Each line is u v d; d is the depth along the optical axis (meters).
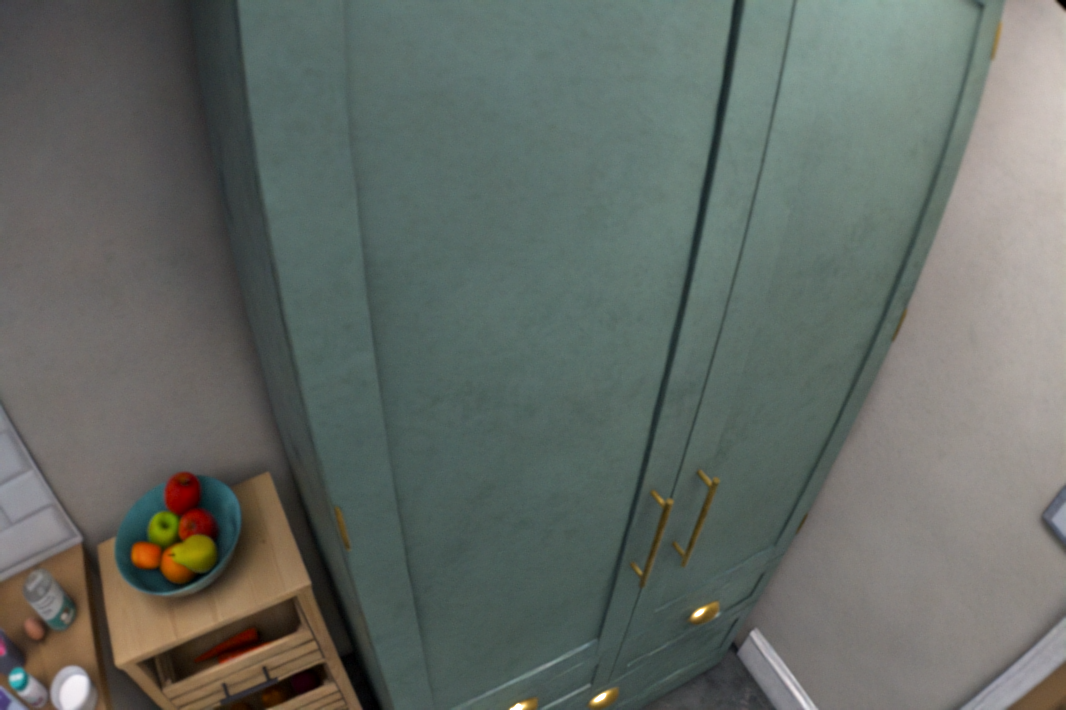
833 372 1.059
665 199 0.607
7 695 0.805
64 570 1.152
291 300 0.491
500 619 1.093
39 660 1.028
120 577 1.164
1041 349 0.847
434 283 0.560
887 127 0.652
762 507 1.326
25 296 0.795
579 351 0.719
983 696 1.186
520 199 0.534
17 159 0.630
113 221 0.808
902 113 0.641
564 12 0.404
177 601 1.142
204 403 1.163
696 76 0.501
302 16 0.319
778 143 0.597
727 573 1.484
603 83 0.473
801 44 0.498
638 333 0.743
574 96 0.473
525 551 0.974
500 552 0.942
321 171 0.420
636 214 0.606
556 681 1.426
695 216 0.643
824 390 1.090
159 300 0.959
